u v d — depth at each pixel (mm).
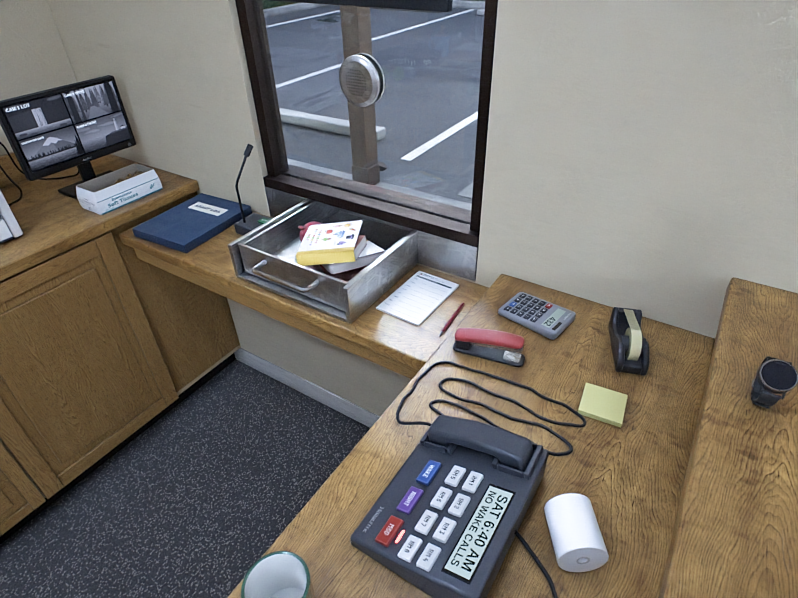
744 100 856
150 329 1855
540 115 1053
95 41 1736
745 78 841
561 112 1027
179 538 1709
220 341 2202
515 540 747
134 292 1753
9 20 1697
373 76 1258
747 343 849
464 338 1046
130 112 1841
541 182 1128
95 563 1648
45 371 1578
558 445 880
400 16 10825
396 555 692
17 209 1666
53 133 1625
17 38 1730
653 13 862
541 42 980
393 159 4384
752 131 873
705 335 1106
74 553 1676
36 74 1808
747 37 812
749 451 680
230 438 2037
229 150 1651
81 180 1846
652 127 952
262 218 1608
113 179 1728
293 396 2210
